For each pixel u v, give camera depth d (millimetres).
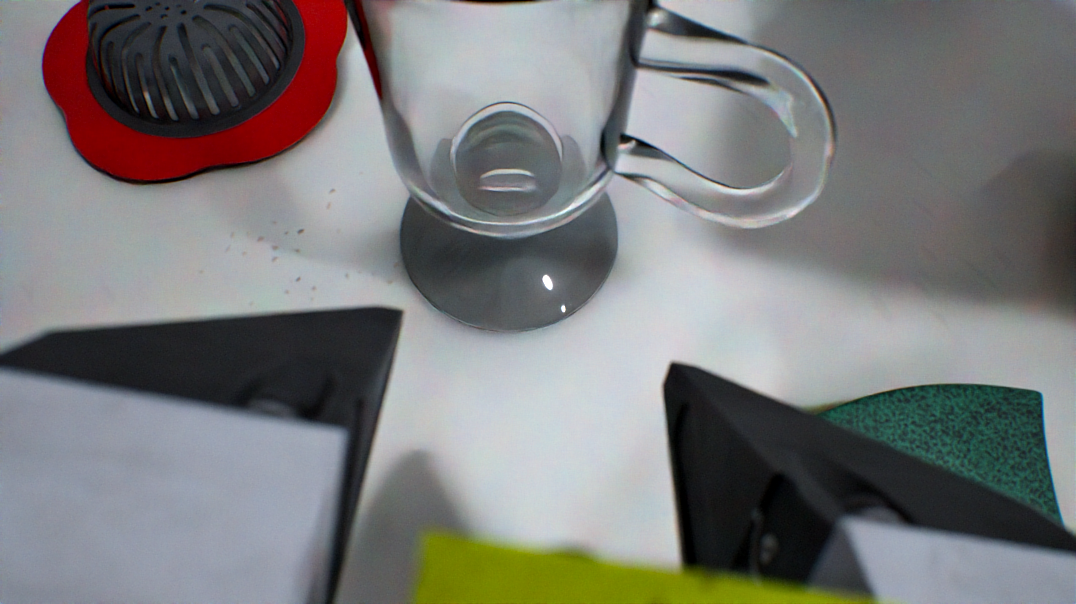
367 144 311
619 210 303
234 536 58
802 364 281
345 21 327
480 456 266
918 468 103
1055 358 284
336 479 71
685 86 325
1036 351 285
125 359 81
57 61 317
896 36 337
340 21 327
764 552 91
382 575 251
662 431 271
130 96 317
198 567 55
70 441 62
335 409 79
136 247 292
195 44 286
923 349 284
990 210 306
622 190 306
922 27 340
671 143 314
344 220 298
